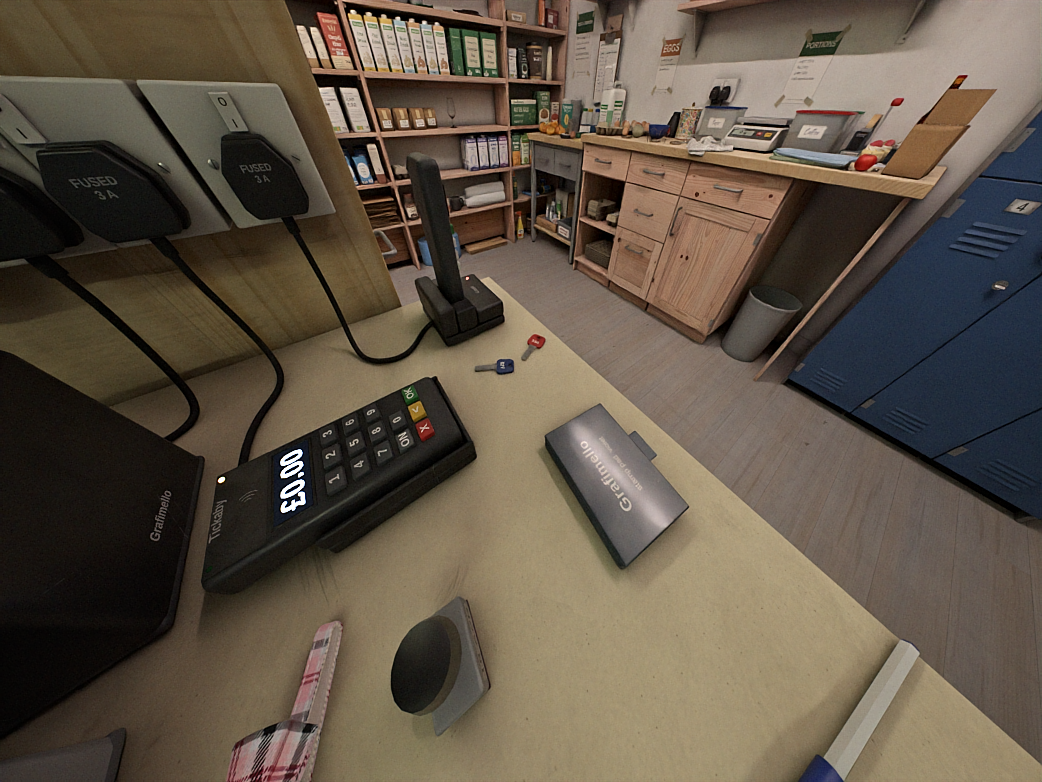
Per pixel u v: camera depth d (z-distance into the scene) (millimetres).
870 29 1096
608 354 1667
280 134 223
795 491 1099
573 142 1955
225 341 296
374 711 136
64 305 221
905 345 1080
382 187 2102
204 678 143
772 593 171
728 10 1396
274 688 141
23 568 113
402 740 130
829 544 970
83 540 133
